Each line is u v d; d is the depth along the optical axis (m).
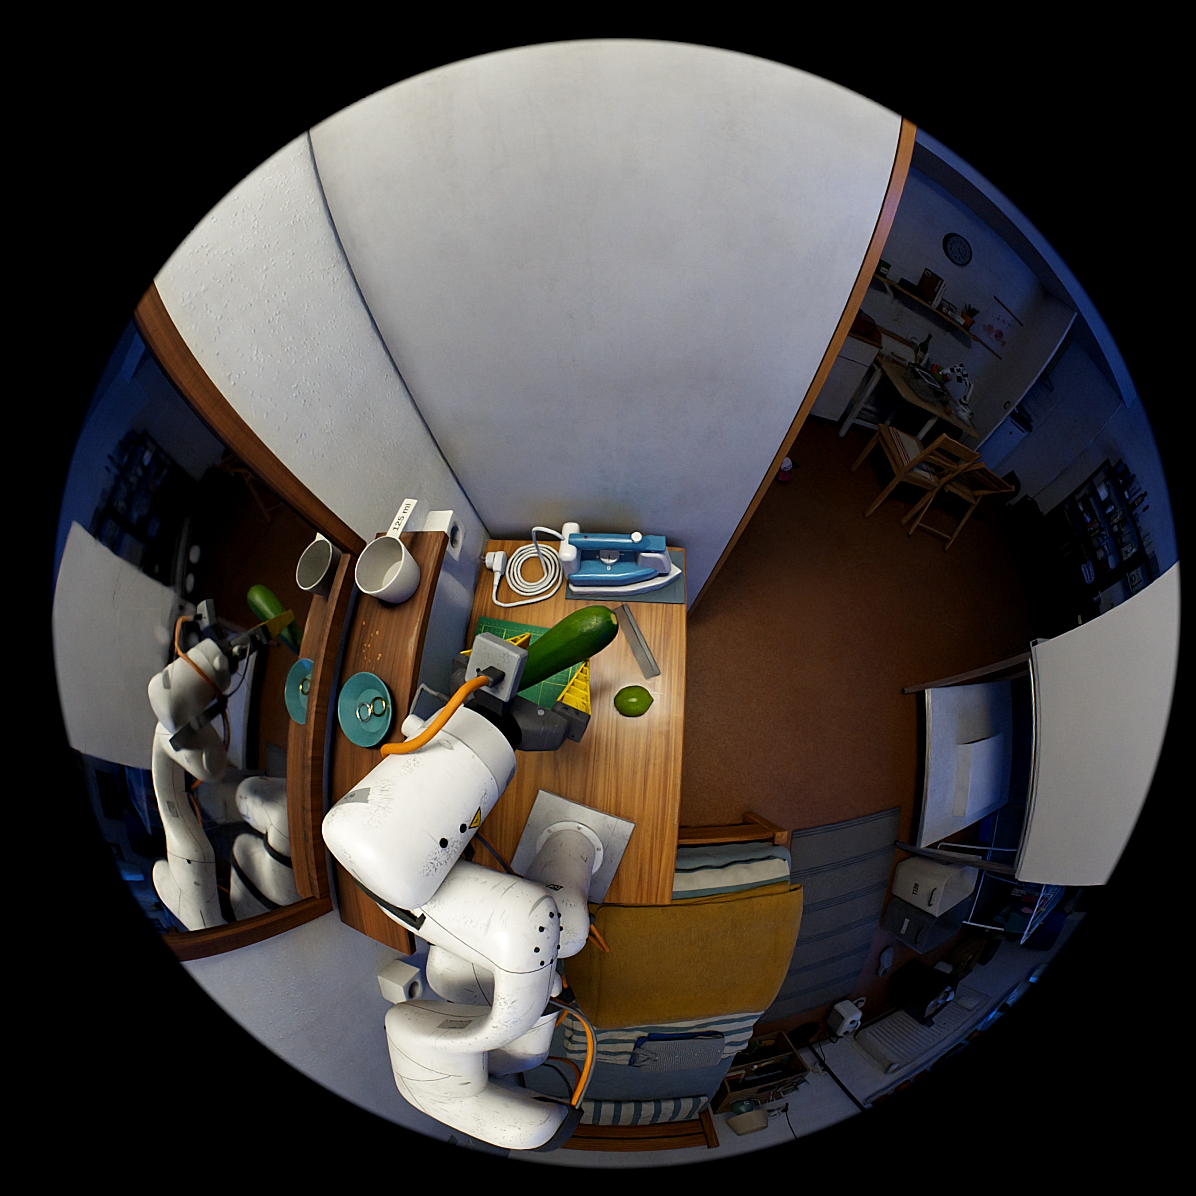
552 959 0.137
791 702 1.450
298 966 0.100
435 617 0.576
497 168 0.116
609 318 0.303
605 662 0.674
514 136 0.081
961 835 1.078
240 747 0.159
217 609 0.150
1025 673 1.046
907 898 0.888
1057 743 0.389
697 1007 0.507
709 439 0.477
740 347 0.320
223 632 0.156
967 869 0.752
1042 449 1.231
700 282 0.248
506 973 0.108
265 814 0.166
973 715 1.147
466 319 0.291
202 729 0.119
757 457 0.498
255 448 0.162
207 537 0.133
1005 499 1.894
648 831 0.562
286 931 0.120
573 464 0.555
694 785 1.339
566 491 0.627
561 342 0.335
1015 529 1.693
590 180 0.142
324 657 0.285
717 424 0.446
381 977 0.214
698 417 0.438
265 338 0.130
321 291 0.164
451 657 0.644
